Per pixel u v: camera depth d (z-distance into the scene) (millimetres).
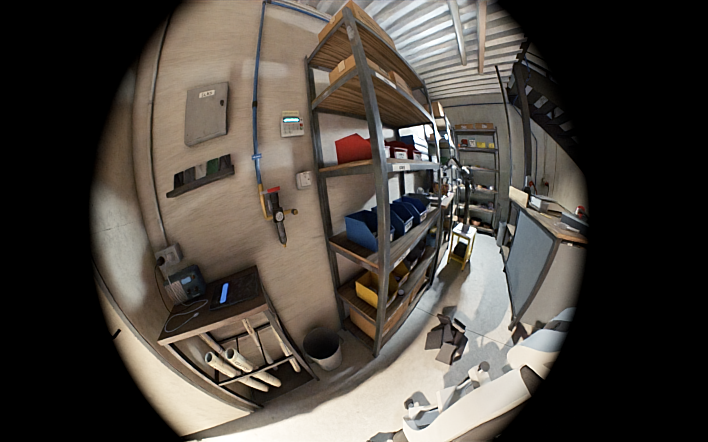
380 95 595
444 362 513
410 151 776
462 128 1729
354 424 317
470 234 1247
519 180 1065
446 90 1623
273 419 305
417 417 137
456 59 745
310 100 646
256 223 625
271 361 616
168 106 183
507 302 561
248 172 563
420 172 1642
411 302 1120
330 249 921
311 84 648
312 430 281
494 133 1248
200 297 355
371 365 733
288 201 718
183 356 154
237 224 562
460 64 799
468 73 860
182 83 191
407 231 800
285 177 688
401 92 505
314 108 698
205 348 352
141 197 176
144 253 175
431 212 1029
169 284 243
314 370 735
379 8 408
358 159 614
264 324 672
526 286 339
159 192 251
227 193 511
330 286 973
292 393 524
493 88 806
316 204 823
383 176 451
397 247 667
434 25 415
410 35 663
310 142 738
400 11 392
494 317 556
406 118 940
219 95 326
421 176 1751
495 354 305
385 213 482
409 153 787
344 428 297
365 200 1068
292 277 783
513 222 1324
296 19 404
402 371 610
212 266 480
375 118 398
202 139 353
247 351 587
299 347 865
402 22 526
